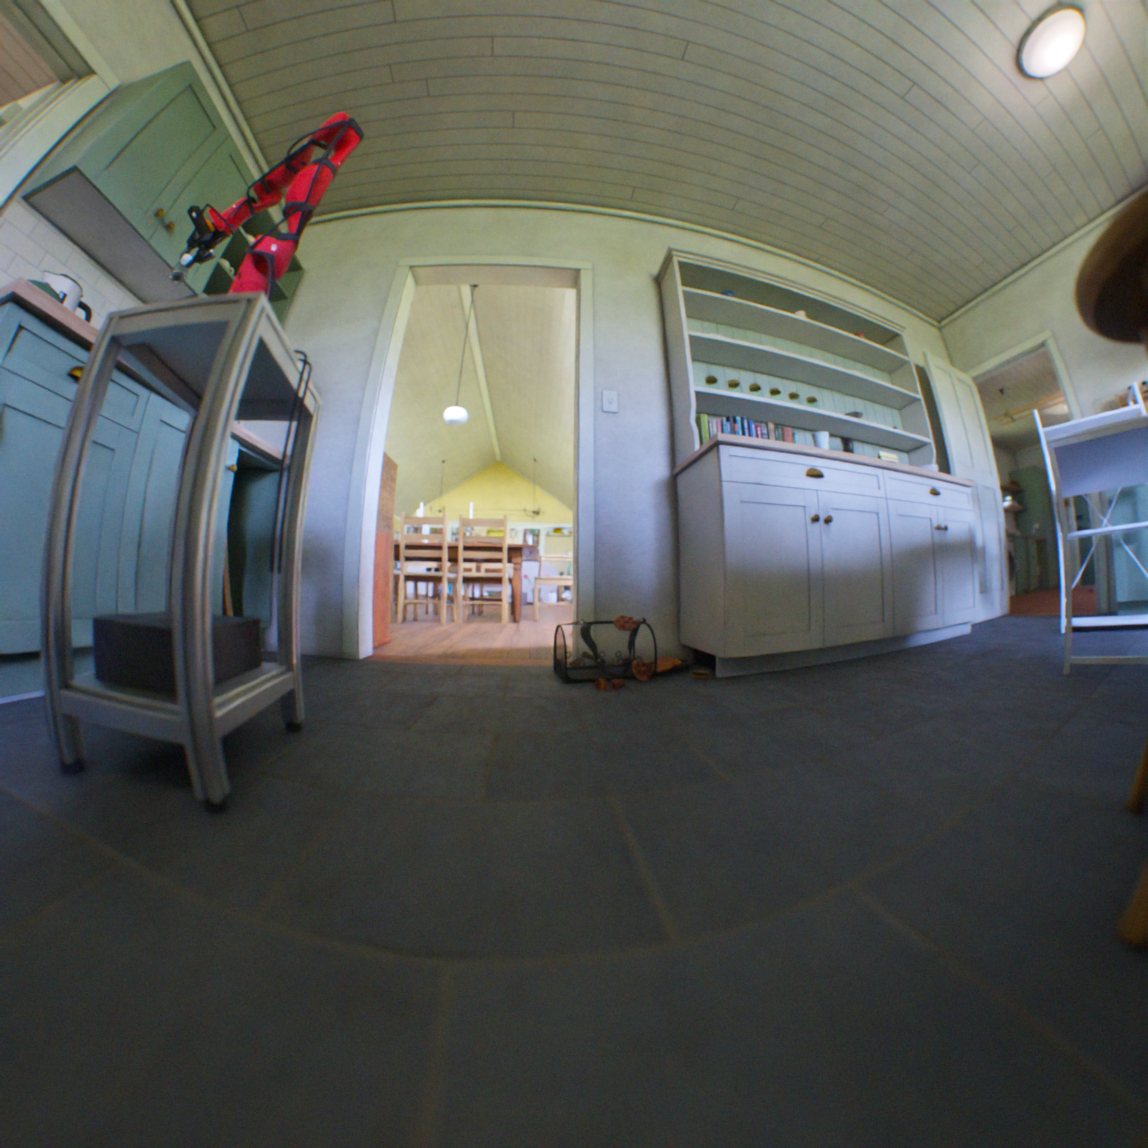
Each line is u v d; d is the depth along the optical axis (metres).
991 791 0.310
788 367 1.832
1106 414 0.765
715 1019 0.140
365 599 1.576
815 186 1.502
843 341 1.901
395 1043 0.105
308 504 1.513
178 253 0.695
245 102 0.673
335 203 1.578
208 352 0.462
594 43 0.823
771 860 0.335
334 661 1.382
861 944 0.174
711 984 0.177
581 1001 0.170
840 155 1.224
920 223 1.475
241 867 0.231
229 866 0.224
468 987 0.174
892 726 0.654
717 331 1.915
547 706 1.014
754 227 1.950
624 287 1.880
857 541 1.415
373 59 0.732
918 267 1.865
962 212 1.223
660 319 1.885
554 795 0.531
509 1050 0.118
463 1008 0.152
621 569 1.694
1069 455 0.696
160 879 0.153
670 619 1.702
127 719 0.265
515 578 3.687
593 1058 0.115
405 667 1.412
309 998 0.118
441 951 0.210
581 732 0.817
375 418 1.602
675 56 0.864
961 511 1.570
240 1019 0.075
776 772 0.559
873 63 0.612
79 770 0.210
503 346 5.631
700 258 1.700
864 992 0.124
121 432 0.562
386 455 2.005
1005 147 0.656
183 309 0.334
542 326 4.599
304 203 0.498
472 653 1.837
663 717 0.910
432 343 5.325
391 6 0.501
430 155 1.411
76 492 0.269
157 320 0.314
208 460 0.355
